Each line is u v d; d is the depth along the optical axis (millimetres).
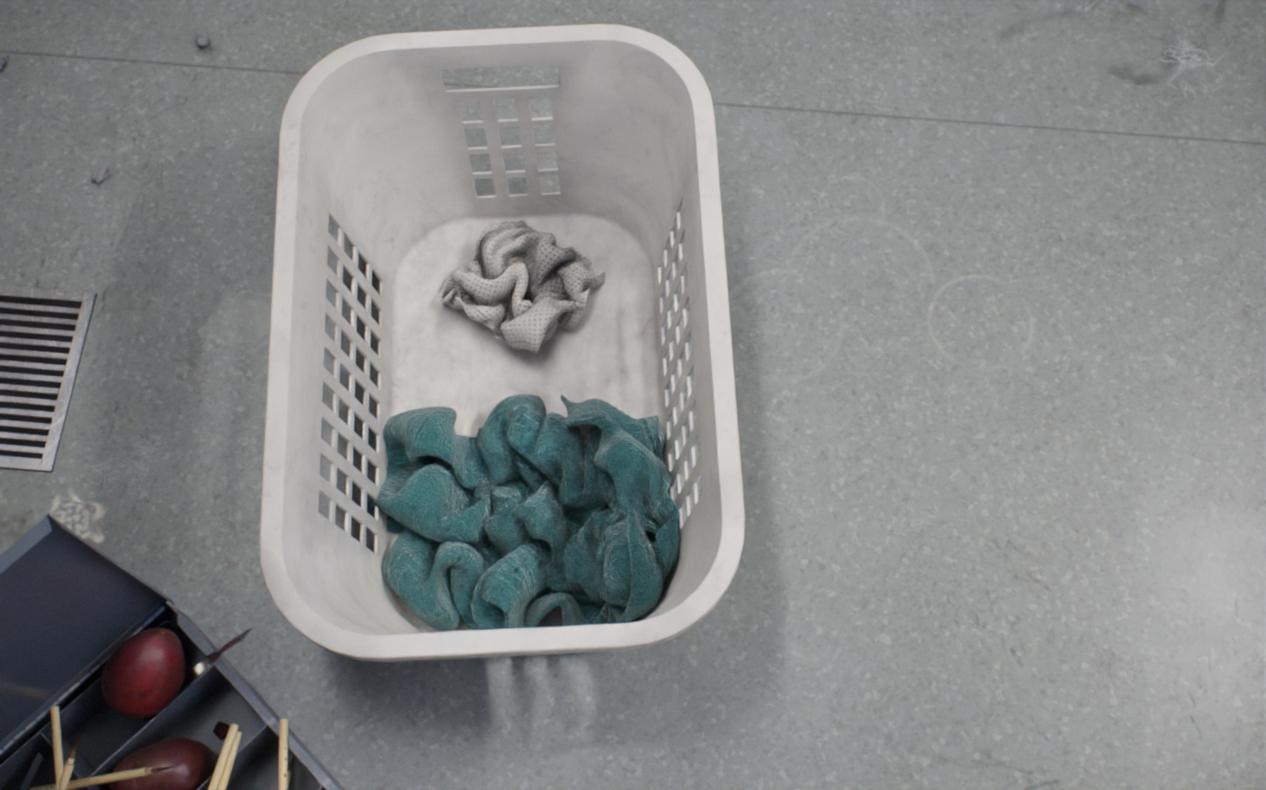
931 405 1510
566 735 1393
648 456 1396
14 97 1661
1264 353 1525
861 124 1633
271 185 1615
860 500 1473
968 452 1490
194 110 1651
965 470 1483
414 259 1575
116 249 1588
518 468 1455
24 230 1599
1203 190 1596
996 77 1653
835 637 1423
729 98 1647
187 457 1500
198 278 1574
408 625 1407
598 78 1405
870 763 1379
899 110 1639
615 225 1586
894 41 1672
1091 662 1411
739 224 1589
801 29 1680
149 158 1629
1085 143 1620
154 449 1504
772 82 1654
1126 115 1632
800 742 1387
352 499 1481
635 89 1405
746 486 1480
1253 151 1613
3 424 1512
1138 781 1370
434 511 1415
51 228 1599
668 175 1444
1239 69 1652
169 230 1596
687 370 1352
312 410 1287
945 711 1396
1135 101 1639
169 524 1474
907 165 1613
